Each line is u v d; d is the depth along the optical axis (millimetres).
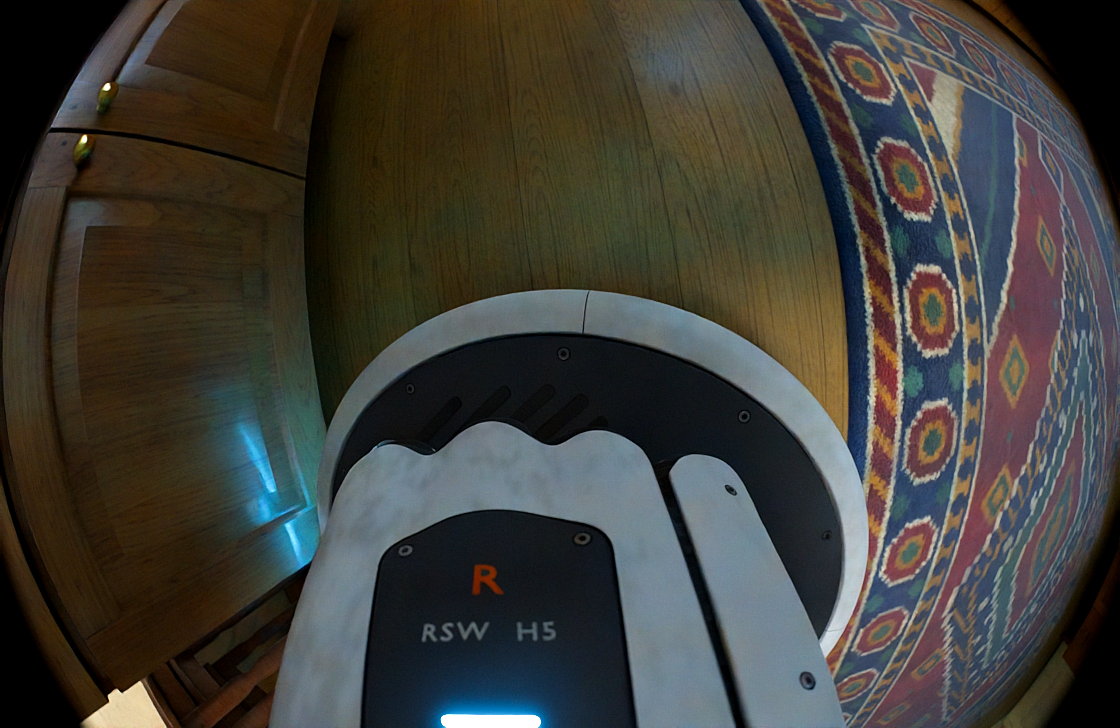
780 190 381
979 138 225
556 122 429
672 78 380
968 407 341
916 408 371
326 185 528
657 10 352
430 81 452
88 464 115
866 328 379
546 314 215
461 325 229
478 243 484
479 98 443
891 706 430
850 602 198
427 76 451
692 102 382
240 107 259
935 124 264
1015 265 259
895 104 284
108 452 144
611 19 372
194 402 264
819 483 194
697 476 56
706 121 385
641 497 52
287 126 355
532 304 217
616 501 51
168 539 198
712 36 346
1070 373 213
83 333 114
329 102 501
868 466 404
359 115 491
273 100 314
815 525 199
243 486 318
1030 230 220
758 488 204
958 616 368
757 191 390
